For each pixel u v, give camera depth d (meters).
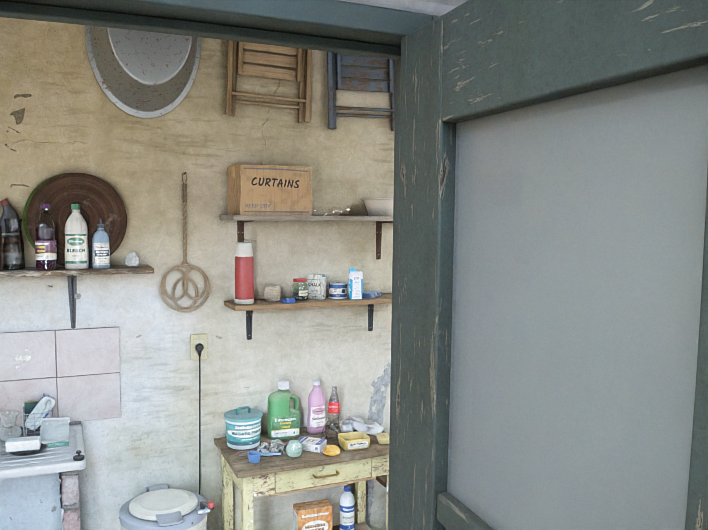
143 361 2.954
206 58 2.963
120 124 2.834
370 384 3.444
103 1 0.644
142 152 2.882
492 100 0.583
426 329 0.713
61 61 2.715
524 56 0.536
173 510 2.613
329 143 3.243
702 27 0.371
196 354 3.044
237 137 3.051
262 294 3.162
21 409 2.746
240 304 2.967
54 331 2.778
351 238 3.333
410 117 0.742
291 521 3.319
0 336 2.691
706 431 0.378
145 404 2.972
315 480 2.875
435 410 0.699
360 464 2.961
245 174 2.841
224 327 3.097
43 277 2.754
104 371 2.877
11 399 2.727
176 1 0.661
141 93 2.729
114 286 2.877
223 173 3.038
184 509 2.632
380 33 0.760
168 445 3.030
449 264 0.691
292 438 3.113
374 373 3.448
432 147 0.692
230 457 2.860
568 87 0.485
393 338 0.871
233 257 3.089
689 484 0.390
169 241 2.961
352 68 3.233
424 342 0.718
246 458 2.853
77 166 2.775
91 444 2.887
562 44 0.490
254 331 3.160
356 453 2.933
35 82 2.680
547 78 0.508
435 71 0.682
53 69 2.705
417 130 0.725
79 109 2.760
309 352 3.287
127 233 2.883
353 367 3.395
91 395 2.861
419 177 0.723
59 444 2.615
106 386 2.885
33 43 2.664
